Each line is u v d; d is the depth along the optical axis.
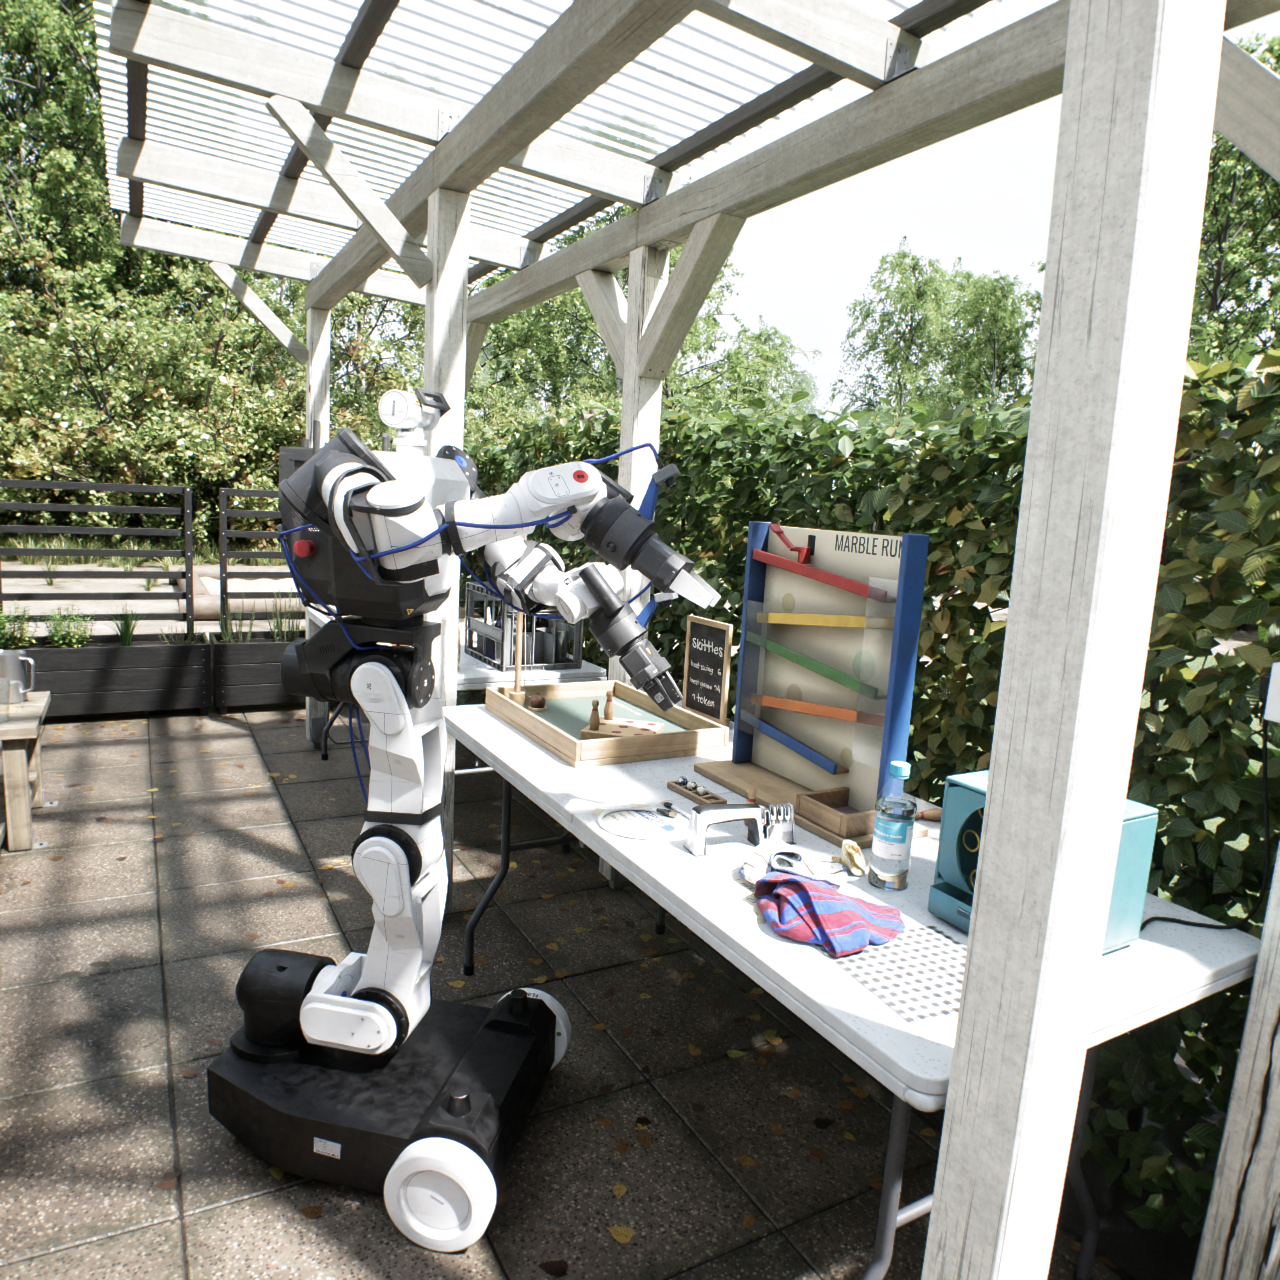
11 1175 1.673
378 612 1.639
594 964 2.618
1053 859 0.838
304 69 2.252
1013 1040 0.881
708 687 2.492
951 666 2.006
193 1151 1.778
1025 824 0.865
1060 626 0.826
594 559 3.690
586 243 3.110
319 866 3.179
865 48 1.836
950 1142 0.954
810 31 1.766
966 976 0.931
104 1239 1.546
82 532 4.995
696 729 2.336
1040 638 0.845
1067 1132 0.920
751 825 1.633
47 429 13.307
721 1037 2.288
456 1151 1.565
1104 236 0.774
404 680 1.684
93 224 15.747
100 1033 2.138
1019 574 0.863
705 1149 1.879
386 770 1.715
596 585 1.604
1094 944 0.884
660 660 1.657
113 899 2.826
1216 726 1.530
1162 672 1.578
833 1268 1.587
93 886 2.907
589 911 2.956
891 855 1.438
